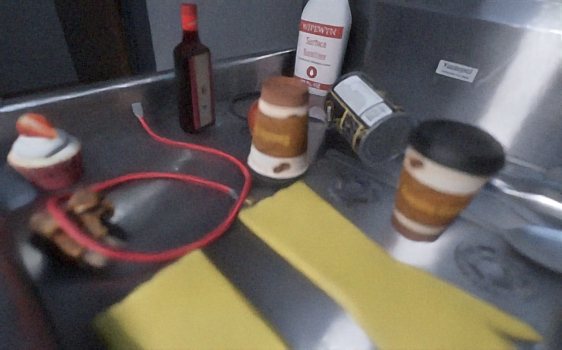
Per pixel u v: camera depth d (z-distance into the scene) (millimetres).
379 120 378
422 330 233
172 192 356
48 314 232
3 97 2407
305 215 325
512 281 285
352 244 299
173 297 238
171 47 1484
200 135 467
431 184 271
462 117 526
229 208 342
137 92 449
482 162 245
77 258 253
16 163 317
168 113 503
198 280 253
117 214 321
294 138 351
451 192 267
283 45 2036
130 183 363
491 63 469
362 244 300
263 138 355
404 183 300
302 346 227
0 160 367
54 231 256
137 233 303
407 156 292
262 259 289
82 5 1517
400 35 546
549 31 411
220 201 350
